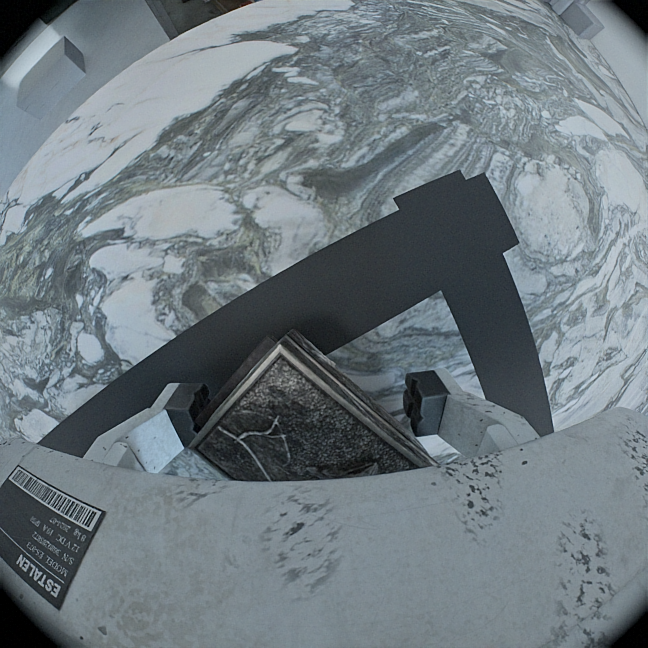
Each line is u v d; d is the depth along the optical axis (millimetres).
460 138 96
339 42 88
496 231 101
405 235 99
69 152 84
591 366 112
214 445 68
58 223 89
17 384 95
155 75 84
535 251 103
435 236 100
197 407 80
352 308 101
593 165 100
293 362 67
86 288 94
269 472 70
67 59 384
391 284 101
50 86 425
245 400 67
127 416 101
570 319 108
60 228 89
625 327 112
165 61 83
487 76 92
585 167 100
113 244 93
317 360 83
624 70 79
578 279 106
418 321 103
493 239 101
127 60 535
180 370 100
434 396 77
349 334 102
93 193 89
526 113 95
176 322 98
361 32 87
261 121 91
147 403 101
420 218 99
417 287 101
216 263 97
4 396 95
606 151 99
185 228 95
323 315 101
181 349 99
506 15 85
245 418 67
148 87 84
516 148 97
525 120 96
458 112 95
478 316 104
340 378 88
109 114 84
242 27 83
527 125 96
